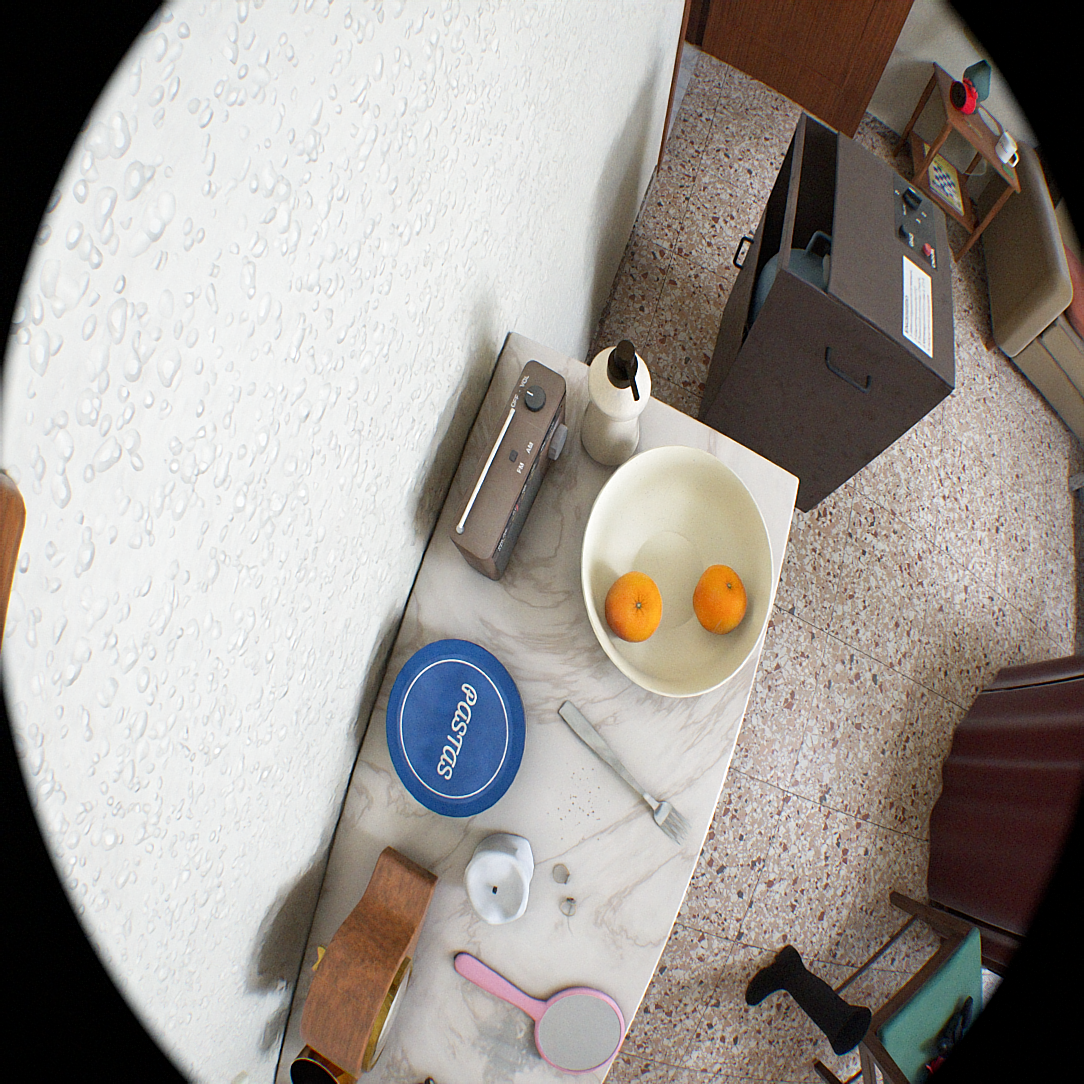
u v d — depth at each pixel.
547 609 0.610
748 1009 1.183
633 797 0.568
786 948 1.206
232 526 0.258
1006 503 1.495
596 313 1.423
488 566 0.540
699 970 1.220
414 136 0.304
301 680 0.394
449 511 0.632
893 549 1.460
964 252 1.644
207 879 0.284
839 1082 0.964
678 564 0.614
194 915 0.267
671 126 1.793
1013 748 0.994
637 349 1.582
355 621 0.480
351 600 0.458
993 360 1.625
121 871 0.183
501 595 0.613
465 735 0.520
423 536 0.610
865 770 1.326
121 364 0.146
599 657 0.599
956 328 1.645
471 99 0.353
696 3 1.726
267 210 0.205
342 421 0.353
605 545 0.598
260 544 0.292
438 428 0.551
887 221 0.791
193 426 0.204
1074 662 0.935
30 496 0.110
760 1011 1.179
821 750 1.344
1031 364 1.452
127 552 0.175
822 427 1.060
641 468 0.583
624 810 0.565
